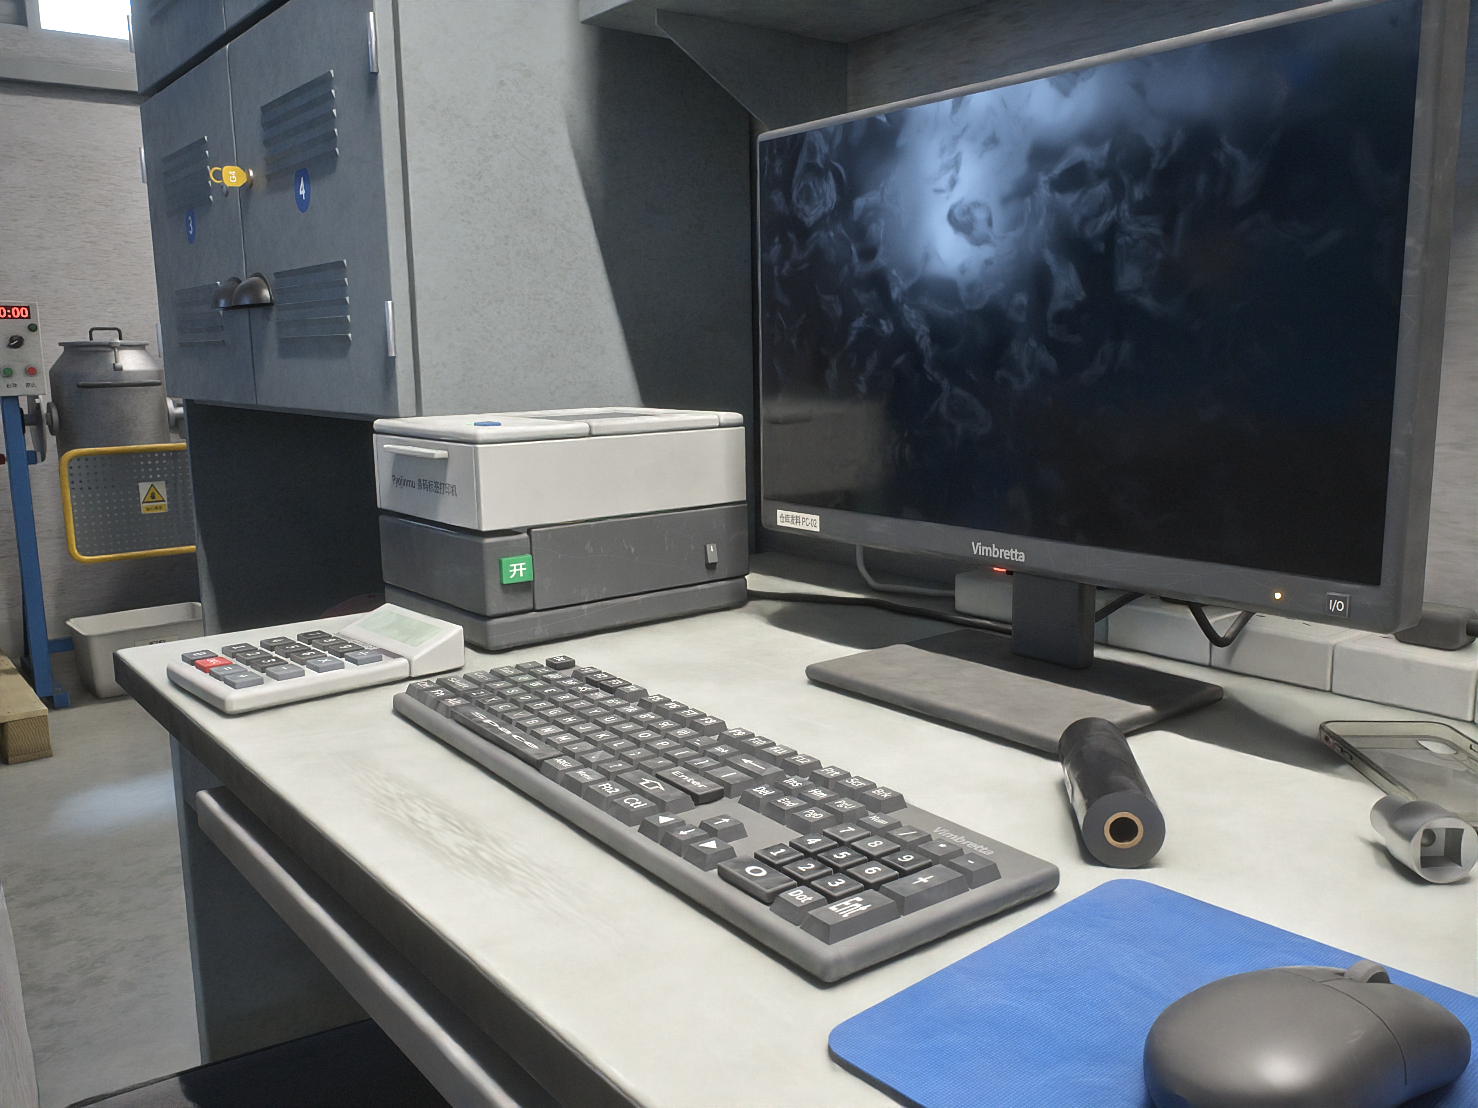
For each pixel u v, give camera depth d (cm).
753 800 58.3
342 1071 87.8
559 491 95.5
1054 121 72.0
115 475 341.4
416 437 99.7
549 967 46.5
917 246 81.7
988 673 81.4
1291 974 37.4
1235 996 36.3
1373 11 57.4
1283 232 62.0
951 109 78.1
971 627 100.6
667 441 101.5
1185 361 67.1
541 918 50.5
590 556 98.0
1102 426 71.8
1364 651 78.2
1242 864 54.6
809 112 119.4
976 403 79.2
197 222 158.3
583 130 121.5
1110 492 71.9
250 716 79.2
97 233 403.3
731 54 112.9
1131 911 49.4
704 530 105.1
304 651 87.0
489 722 70.3
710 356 134.4
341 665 84.0
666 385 131.3
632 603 101.2
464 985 48.0
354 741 73.8
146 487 346.7
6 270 388.7
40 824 259.0
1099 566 73.2
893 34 117.1
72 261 399.8
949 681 79.6
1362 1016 35.0
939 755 69.6
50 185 393.4
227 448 186.6
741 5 106.9
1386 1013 35.5
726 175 132.8
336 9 114.2
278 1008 105.2
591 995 44.4
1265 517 64.5
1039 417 75.4
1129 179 68.6
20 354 325.1
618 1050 40.9
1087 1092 37.6
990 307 77.4
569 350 123.5
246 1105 84.7
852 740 72.5
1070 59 101.9
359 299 117.9
